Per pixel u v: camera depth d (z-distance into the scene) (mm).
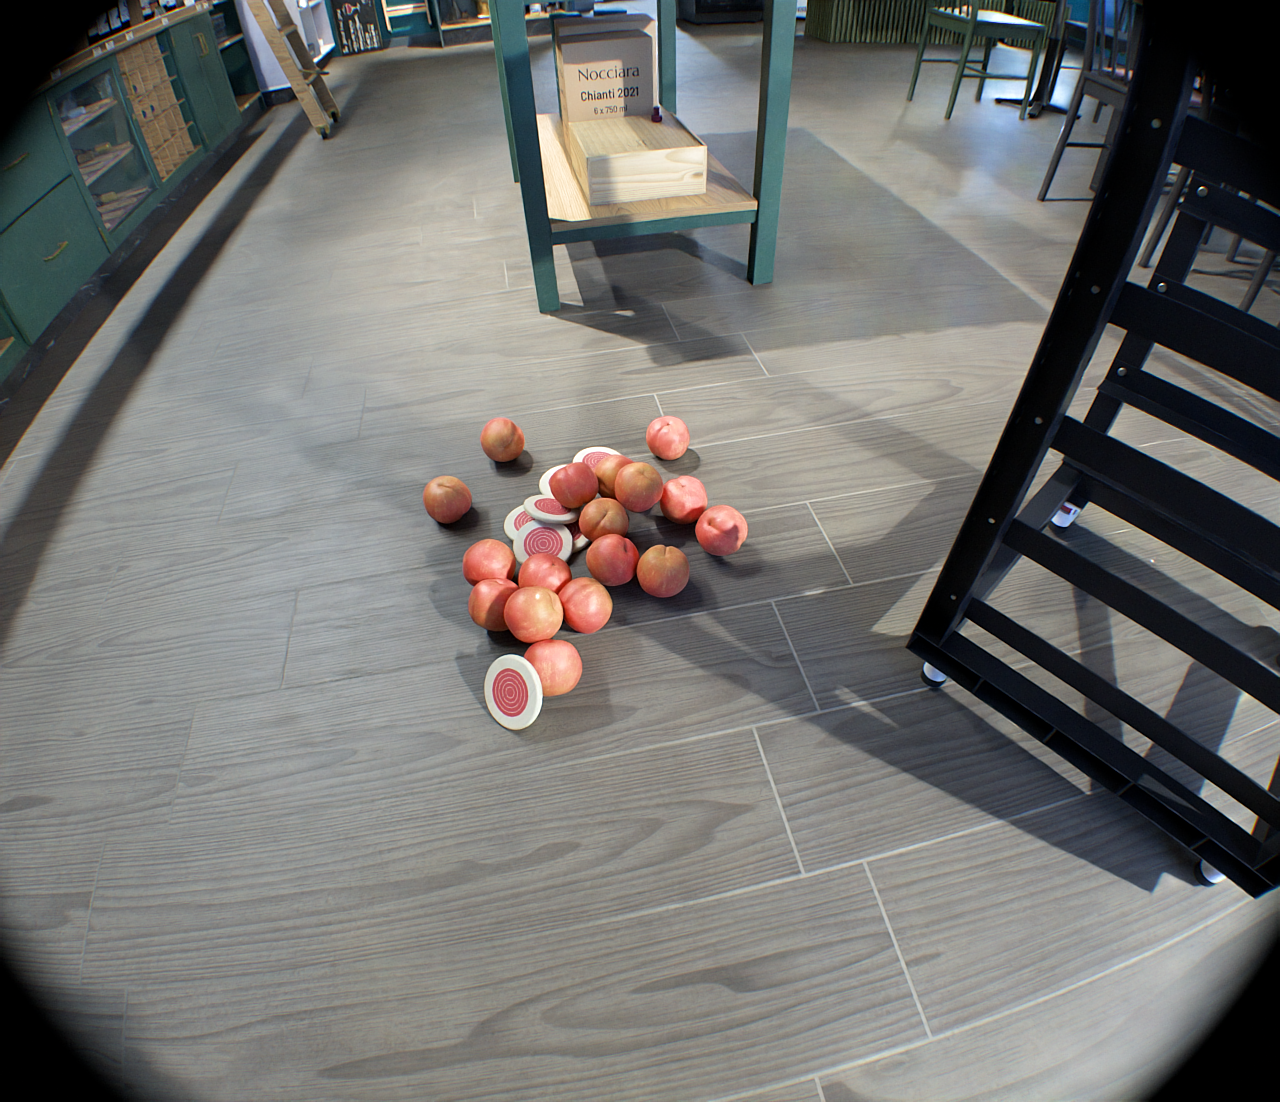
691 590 1045
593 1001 669
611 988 677
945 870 740
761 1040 635
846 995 659
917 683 913
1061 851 742
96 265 1944
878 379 1421
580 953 703
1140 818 758
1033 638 733
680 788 828
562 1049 638
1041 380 573
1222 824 626
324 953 705
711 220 1606
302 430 1390
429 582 1080
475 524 1168
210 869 770
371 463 1300
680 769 845
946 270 1781
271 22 2686
